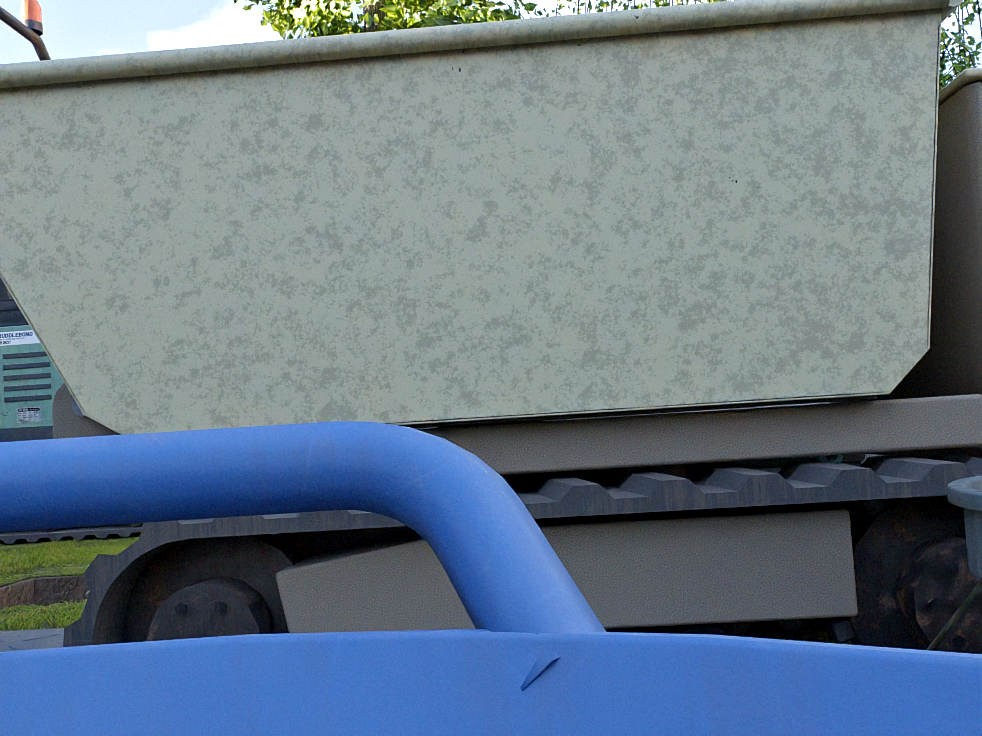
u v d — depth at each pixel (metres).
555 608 0.158
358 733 0.158
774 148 0.915
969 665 0.123
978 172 0.956
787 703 0.135
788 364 0.903
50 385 3.548
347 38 0.926
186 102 0.952
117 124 0.955
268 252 0.939
